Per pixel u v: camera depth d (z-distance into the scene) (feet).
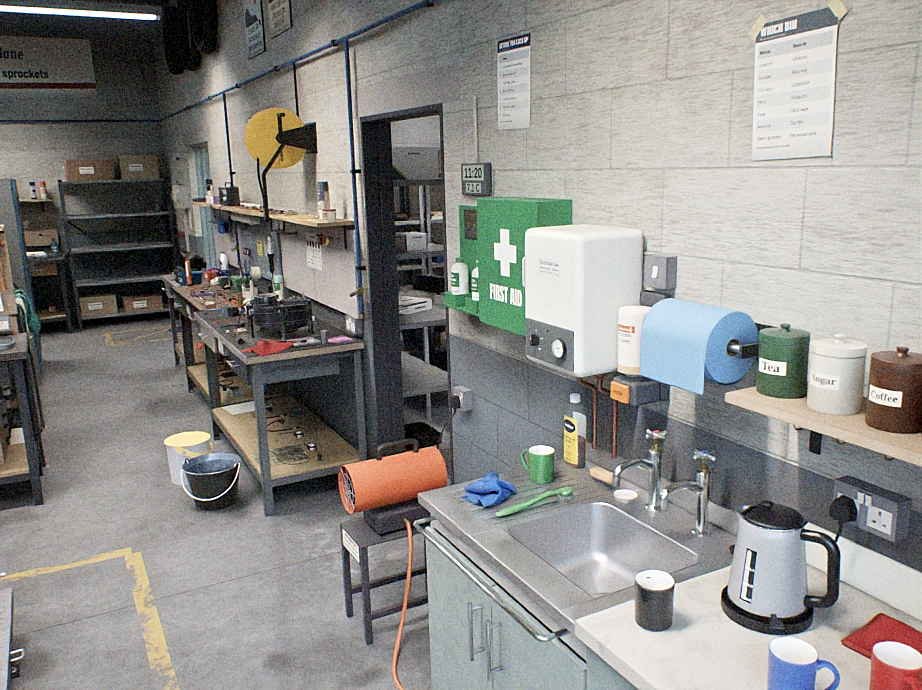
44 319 29.763
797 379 5.354
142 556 12.535
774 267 5.945
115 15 20.541
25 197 30.455
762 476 6.316
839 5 5.191
